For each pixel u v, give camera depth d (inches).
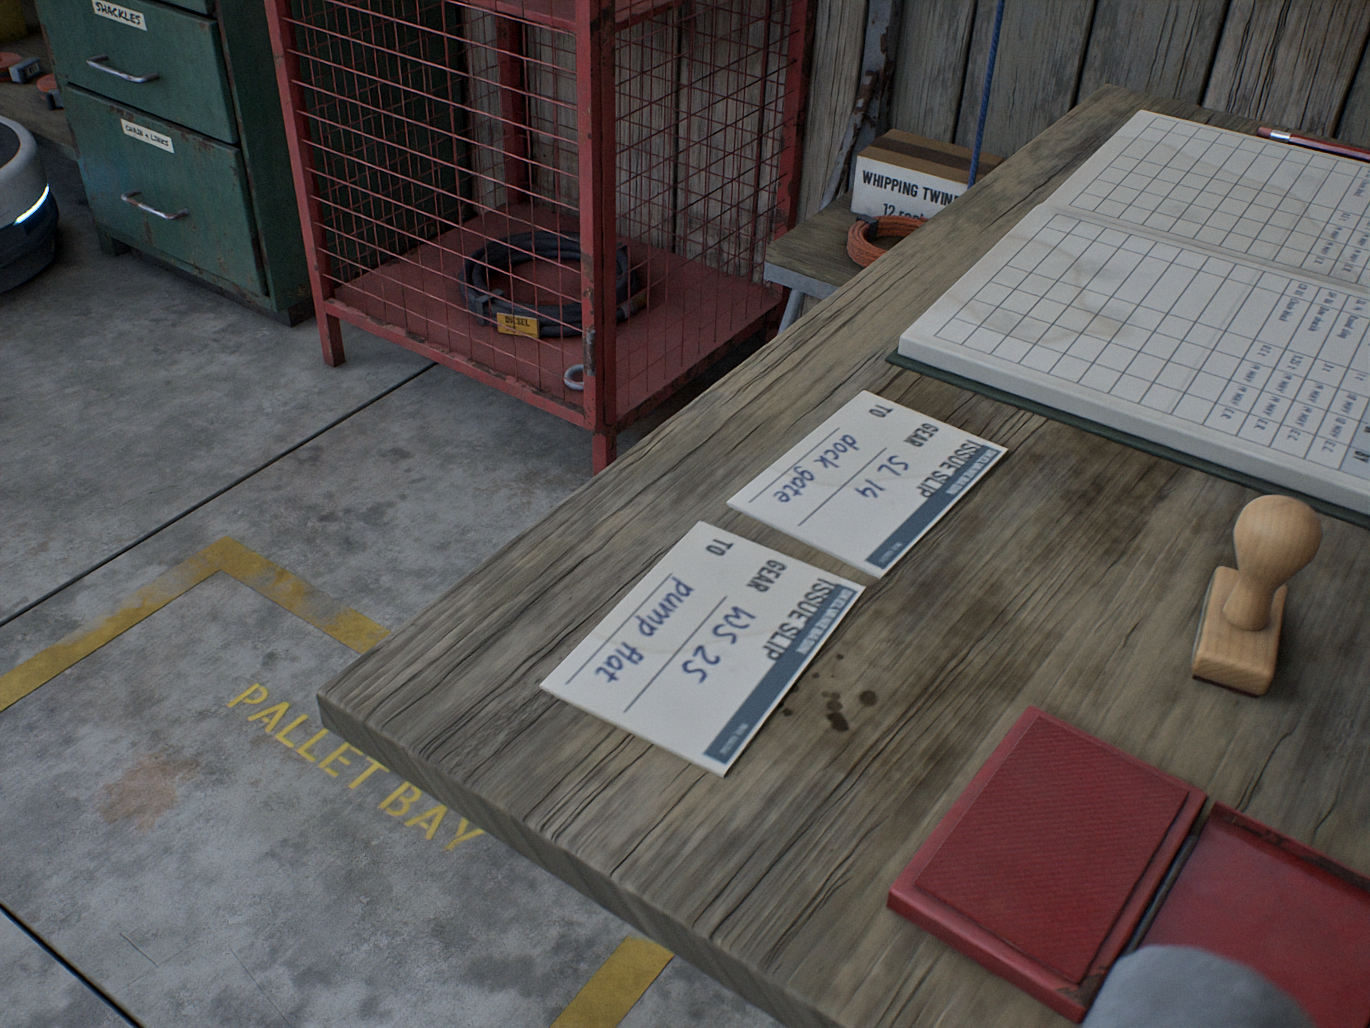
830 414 26.88
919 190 80.73
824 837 18.49
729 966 17.14
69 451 90.89
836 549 23.36
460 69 110.02
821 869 18.06
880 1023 16.30
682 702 20.34
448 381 99.21
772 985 16.76
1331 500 24.72
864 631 21.82
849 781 19.30
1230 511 24.69
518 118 106.78
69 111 103.52
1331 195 34.81
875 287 31.18
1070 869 17.56
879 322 29.89
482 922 62.36
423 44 103.65
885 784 19.28
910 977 16.80
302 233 100.74
